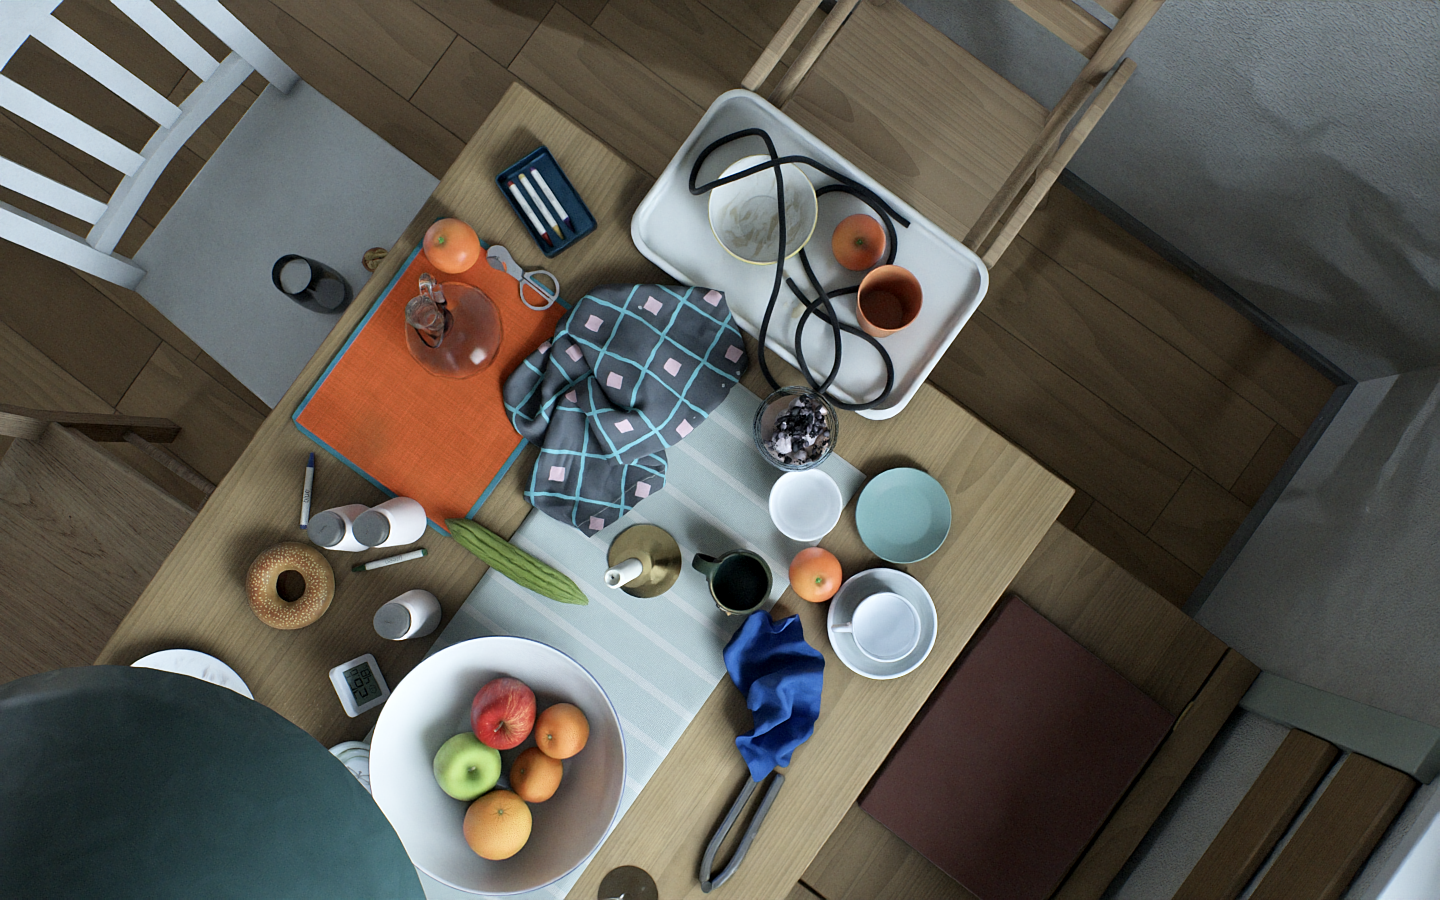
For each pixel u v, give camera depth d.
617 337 1.308
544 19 2.111
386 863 0.554
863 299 1.328
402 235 1.348
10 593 1.631
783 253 1.266
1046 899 1.618
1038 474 1.342
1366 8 1.214
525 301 1.340
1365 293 1.757
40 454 1.635
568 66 2.109
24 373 2.094
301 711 1.334
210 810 0.523
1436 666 1.315
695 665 1.335
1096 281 2.102
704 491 1.340
